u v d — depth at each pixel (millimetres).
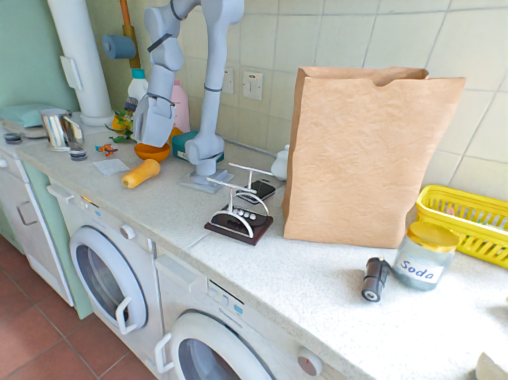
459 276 616
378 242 667
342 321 502
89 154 1058
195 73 1240
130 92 1228
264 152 1156
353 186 603
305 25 897
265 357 690
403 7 749
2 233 1869
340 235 665
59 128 1032
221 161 1072
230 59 1105
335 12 838
